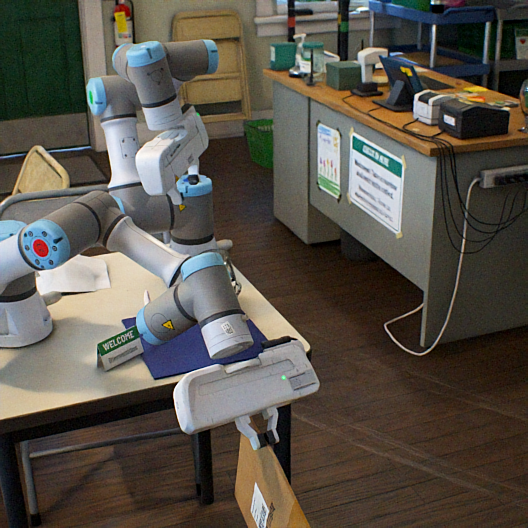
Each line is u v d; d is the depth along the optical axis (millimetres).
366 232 3223
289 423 1545
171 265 1288
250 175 4851
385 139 2963
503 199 2790
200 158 5194
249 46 5489
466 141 2656
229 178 4805
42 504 2190
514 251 2891
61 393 1348
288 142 3832
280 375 1132
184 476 2298
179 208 1665
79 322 1580
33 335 1495
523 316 3020
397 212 2958
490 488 2221
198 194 1669
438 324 2889
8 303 1472
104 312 1618
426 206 2762
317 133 3527
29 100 5223
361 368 2823
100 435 2483
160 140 1416
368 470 2309
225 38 5352
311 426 2513
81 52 5222
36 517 2104
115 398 1341
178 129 1467
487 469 2298
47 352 1474
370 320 3147
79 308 1635
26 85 5183
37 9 5033
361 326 3104
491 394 2654
